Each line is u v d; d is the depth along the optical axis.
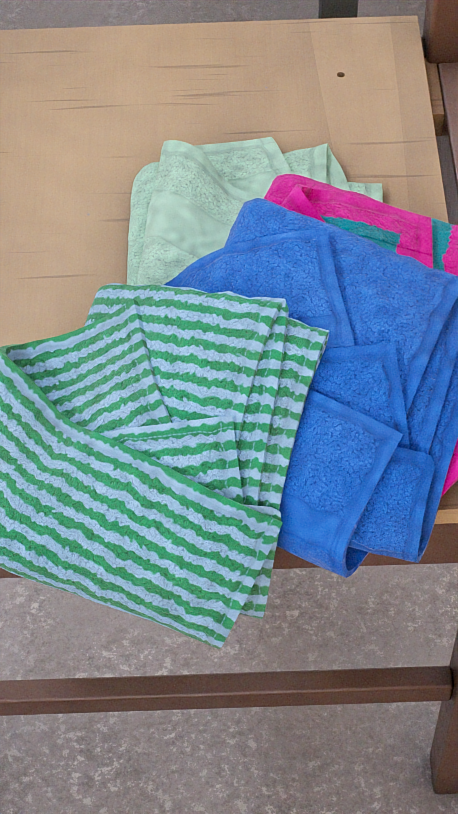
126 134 1.014
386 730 1.219
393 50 1.057
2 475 0.806
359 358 0.822
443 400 0.827
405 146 1.001
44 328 0.916
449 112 1.040
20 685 1.049
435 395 0.828
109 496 0.799
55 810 1.186
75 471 0.807
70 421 0.828
